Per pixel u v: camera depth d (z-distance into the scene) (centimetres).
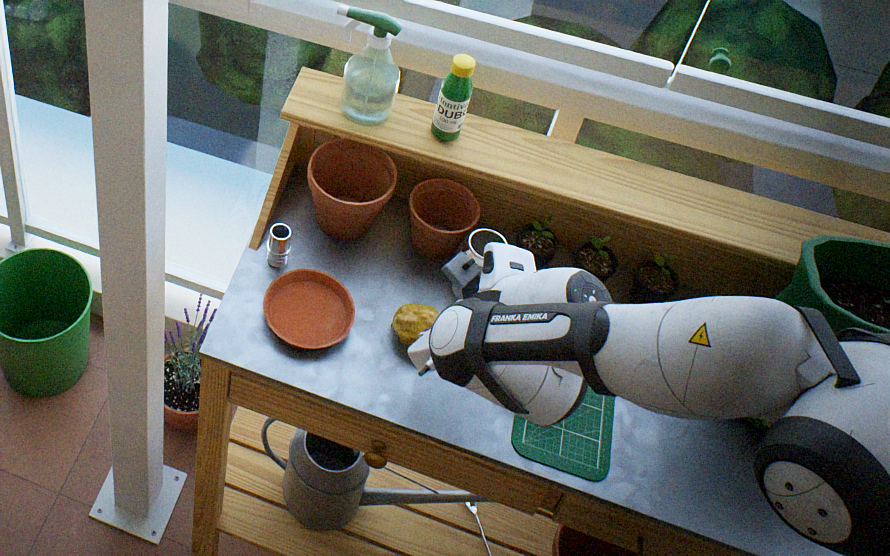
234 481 195.3
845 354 85.9
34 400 234.4
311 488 179.8
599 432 142.3
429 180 163.5
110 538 212.2
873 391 82.4
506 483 143.4
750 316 89.3
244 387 152.9
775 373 86.9
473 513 192.6
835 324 125.6
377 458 146.1
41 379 228.4
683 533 134.0
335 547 186.9
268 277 159.8
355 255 163.6
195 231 272.2
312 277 158.7
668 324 95.8
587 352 100.0
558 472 138.1
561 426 142.8
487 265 132.6
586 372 101.0
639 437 142.3
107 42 127.1
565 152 156.7
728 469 139.3
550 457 139.3
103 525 214.1
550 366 115.5
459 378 114.8
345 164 168.5
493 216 168.0
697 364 91.5
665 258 160.0
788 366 86.9
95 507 216.2
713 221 147.6
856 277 136.3
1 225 258.8
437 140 157.5
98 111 136.2
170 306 243.0
